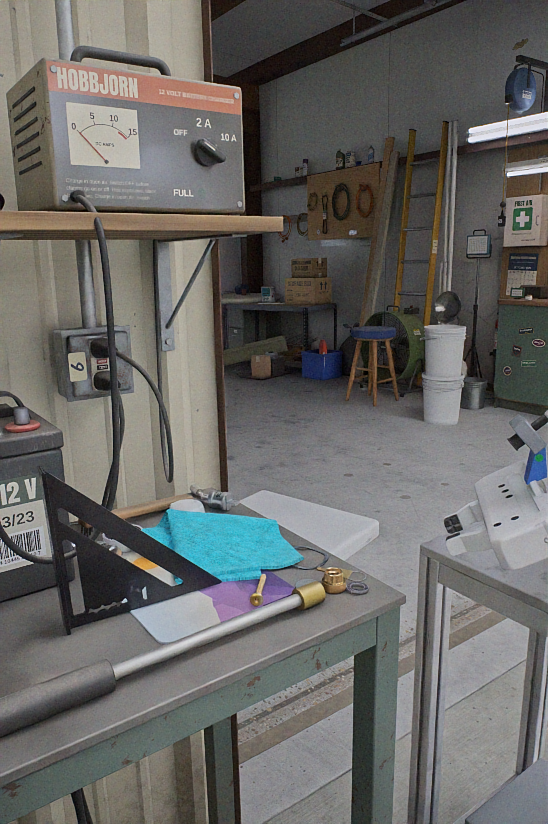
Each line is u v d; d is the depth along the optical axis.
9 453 0.704
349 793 1.491
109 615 0.697
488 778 1.524
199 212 0.817
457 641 2.074
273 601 0.723
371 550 2.740
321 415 5.119
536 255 5.273
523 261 5.380
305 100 7.417
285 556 0.823
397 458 3.985
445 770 1.552
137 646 0.647
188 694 0.576
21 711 0.523
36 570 0.749
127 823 1.230
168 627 0.675
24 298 0.939
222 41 7.062
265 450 4.212
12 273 0.923
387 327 5.470
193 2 1.002
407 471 3.740
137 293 1.040
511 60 5.222
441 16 5.722
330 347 7.749
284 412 5.246
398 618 0.741
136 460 1.096
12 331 0.938
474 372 6.046
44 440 0.724
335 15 6.262
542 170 4.648
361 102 6.681
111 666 0.573
